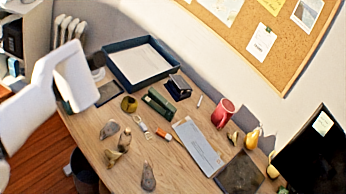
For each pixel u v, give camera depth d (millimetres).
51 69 305
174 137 790
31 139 1203
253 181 792
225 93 1013
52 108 311
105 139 668
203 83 1074
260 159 911
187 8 971
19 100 255
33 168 1086
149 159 691
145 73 957
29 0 948
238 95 972
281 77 798
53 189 1080
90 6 1272
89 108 718
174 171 699
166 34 1117
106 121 716
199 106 978
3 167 179
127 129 607
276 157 692
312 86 726
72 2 1250
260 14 769
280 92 820
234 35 875
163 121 829
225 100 921
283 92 806
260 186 800
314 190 611
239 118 1006
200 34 993
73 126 641
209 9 903
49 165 1167
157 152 723
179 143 789
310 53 678
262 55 822
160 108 857
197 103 986
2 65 1201
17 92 1289
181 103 941
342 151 505
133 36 1275
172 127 821
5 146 216
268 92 871
